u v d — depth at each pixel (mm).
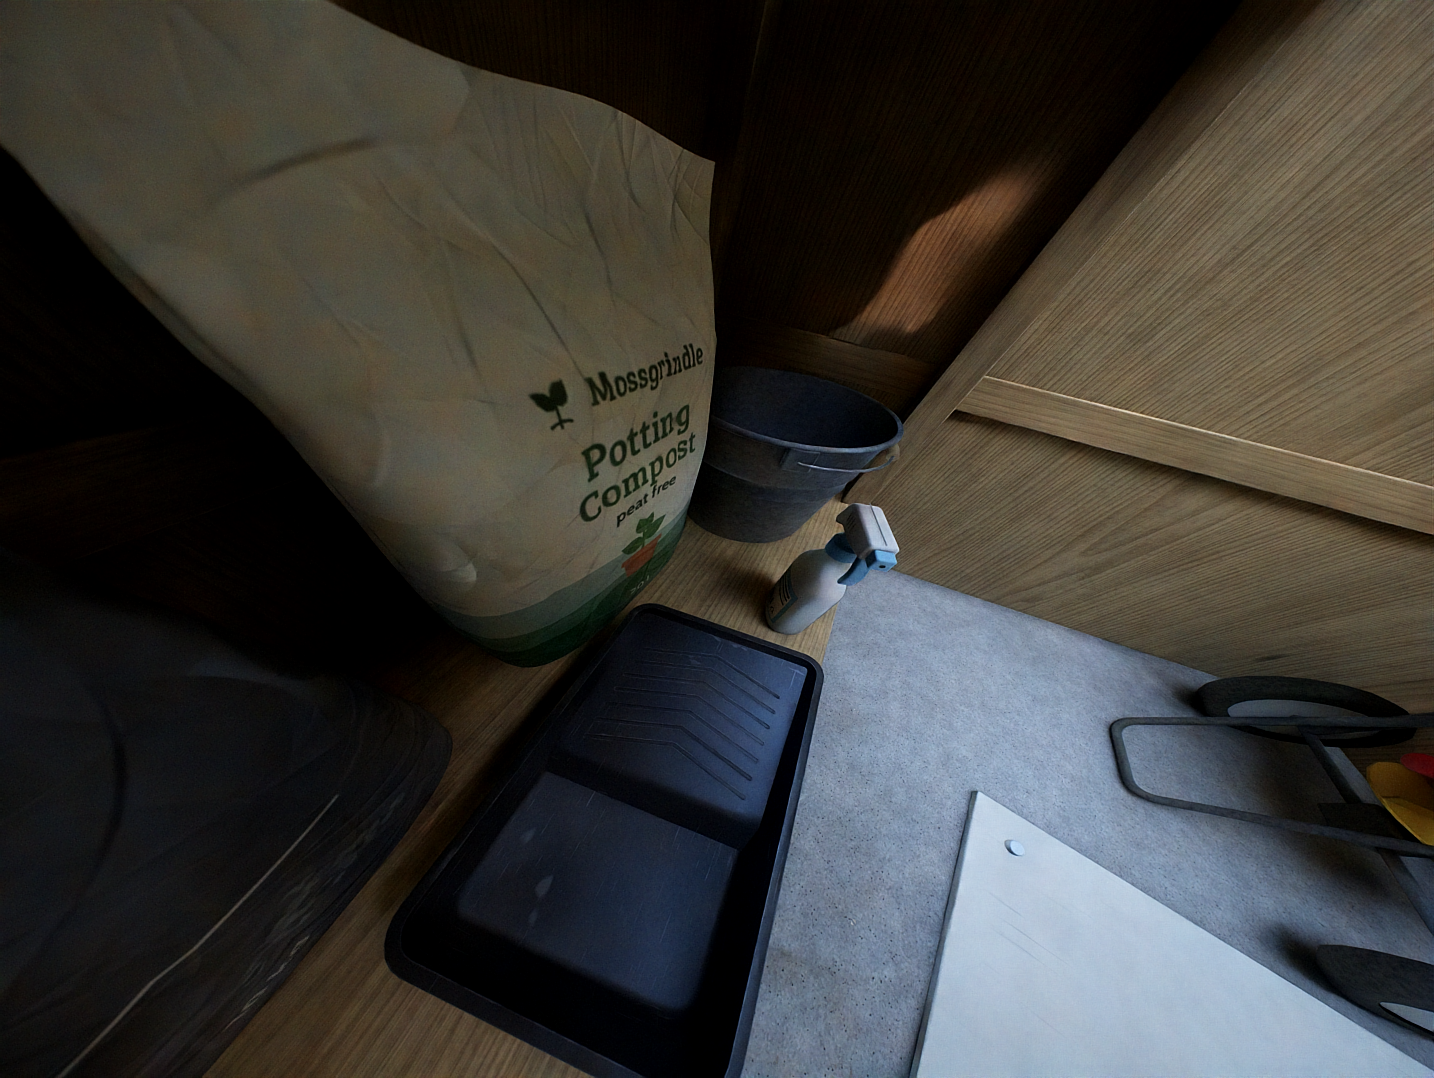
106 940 111
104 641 101
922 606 792
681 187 227
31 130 69
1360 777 647
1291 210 339
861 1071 339
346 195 107
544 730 286
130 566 198
